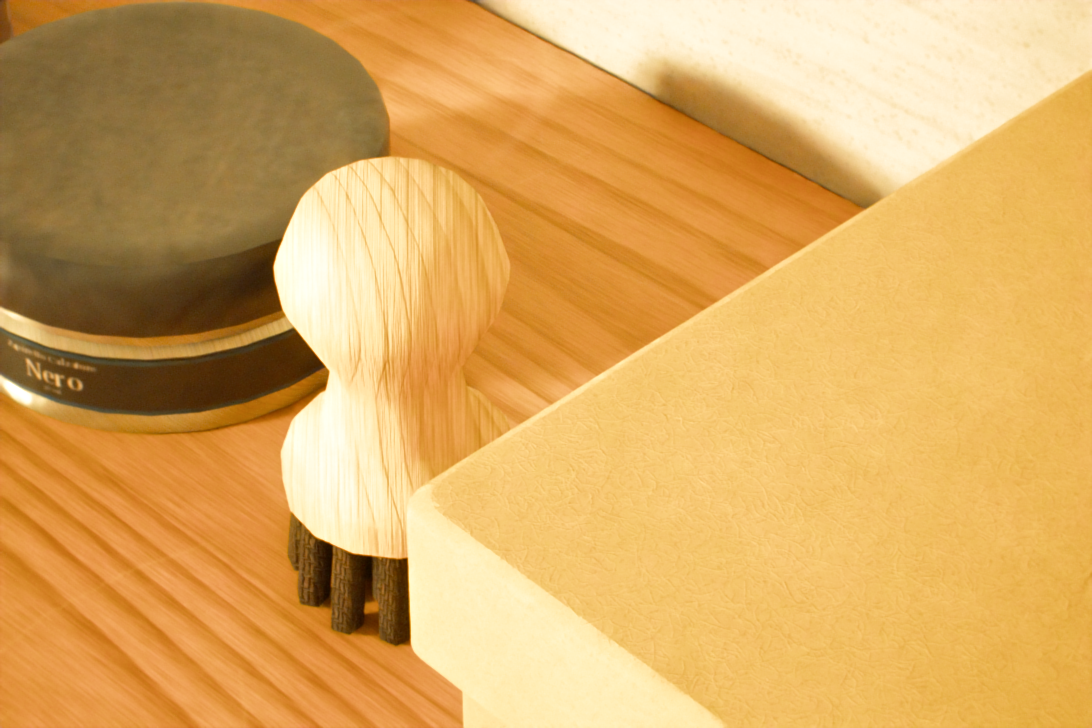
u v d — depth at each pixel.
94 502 0.442
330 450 0.408
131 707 0.410
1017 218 0.366
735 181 0.507
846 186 0.505
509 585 0.316
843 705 0.301
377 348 0.384
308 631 0.421
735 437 0.334
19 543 0.435
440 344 0.385
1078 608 0.312
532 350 0.471
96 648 0.419
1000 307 0.352
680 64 0.520
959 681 0.304
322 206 0.387
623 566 0.317
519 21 0.547
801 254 0.360
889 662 0.306
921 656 0.307
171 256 0.434
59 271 0.435
